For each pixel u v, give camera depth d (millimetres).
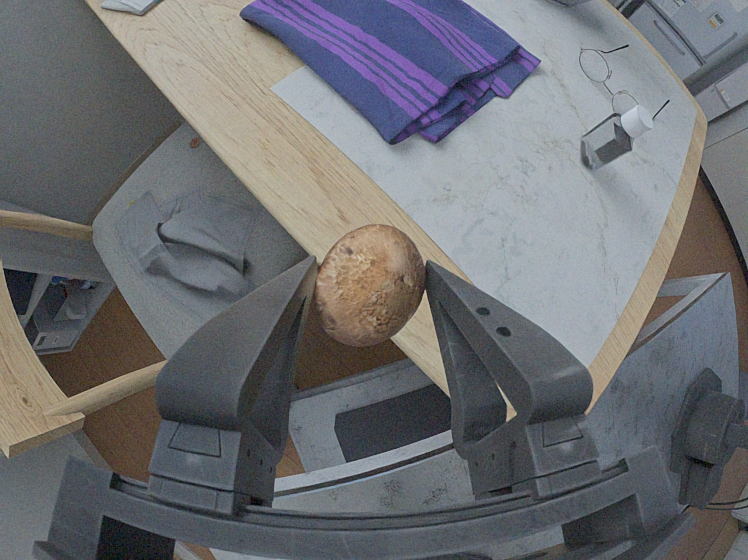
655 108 273
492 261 225
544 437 54
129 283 439
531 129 242
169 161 464
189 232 423
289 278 95
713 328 329
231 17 232
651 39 859
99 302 819
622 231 241
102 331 824
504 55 238
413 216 223
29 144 427
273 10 216
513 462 58
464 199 228
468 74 220
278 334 74
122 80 563
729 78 677
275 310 76
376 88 214
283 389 86
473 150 233
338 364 889
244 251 461
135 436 799
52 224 336
